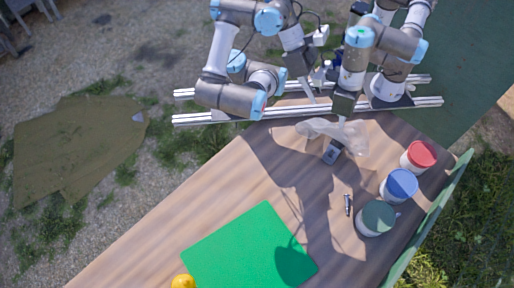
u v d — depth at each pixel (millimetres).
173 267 818
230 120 1065
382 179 954
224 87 698
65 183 1884
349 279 797
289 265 816
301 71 784
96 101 2249
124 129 2109
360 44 637
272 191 937
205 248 842
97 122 2141
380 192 922
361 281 793
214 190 940
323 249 842
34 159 1981
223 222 887
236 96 688
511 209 1573
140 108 2195
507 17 834
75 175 1918
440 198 859
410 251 758
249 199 924
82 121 2147
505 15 835
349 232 867
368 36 628
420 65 1215
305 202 918
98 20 2796
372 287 784
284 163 988
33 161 1973
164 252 840
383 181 918
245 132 1052
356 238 857
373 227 794
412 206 904
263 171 973
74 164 1959
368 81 1128
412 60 684
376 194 928
